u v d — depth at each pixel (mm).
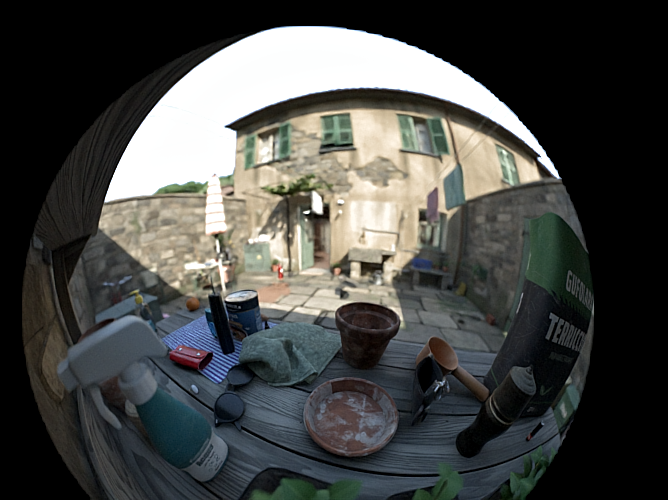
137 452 119
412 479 124
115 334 67
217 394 271
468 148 1779
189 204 3167
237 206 4730
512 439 87
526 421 91
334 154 3487
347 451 162
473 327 1940
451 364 264
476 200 2186
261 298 3162
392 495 77
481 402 193
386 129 2597
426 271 3654
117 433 126
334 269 4680
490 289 2166
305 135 3430
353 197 3913
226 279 4377
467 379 219
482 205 2002
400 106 1952
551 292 64
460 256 3314
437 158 2473
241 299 398
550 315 68
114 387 153
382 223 3947
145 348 91
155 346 101
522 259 1142
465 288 3250
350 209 4097
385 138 2767
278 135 3824
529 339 111
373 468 153
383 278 4085
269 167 4216
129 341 78
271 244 5383
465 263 3241
